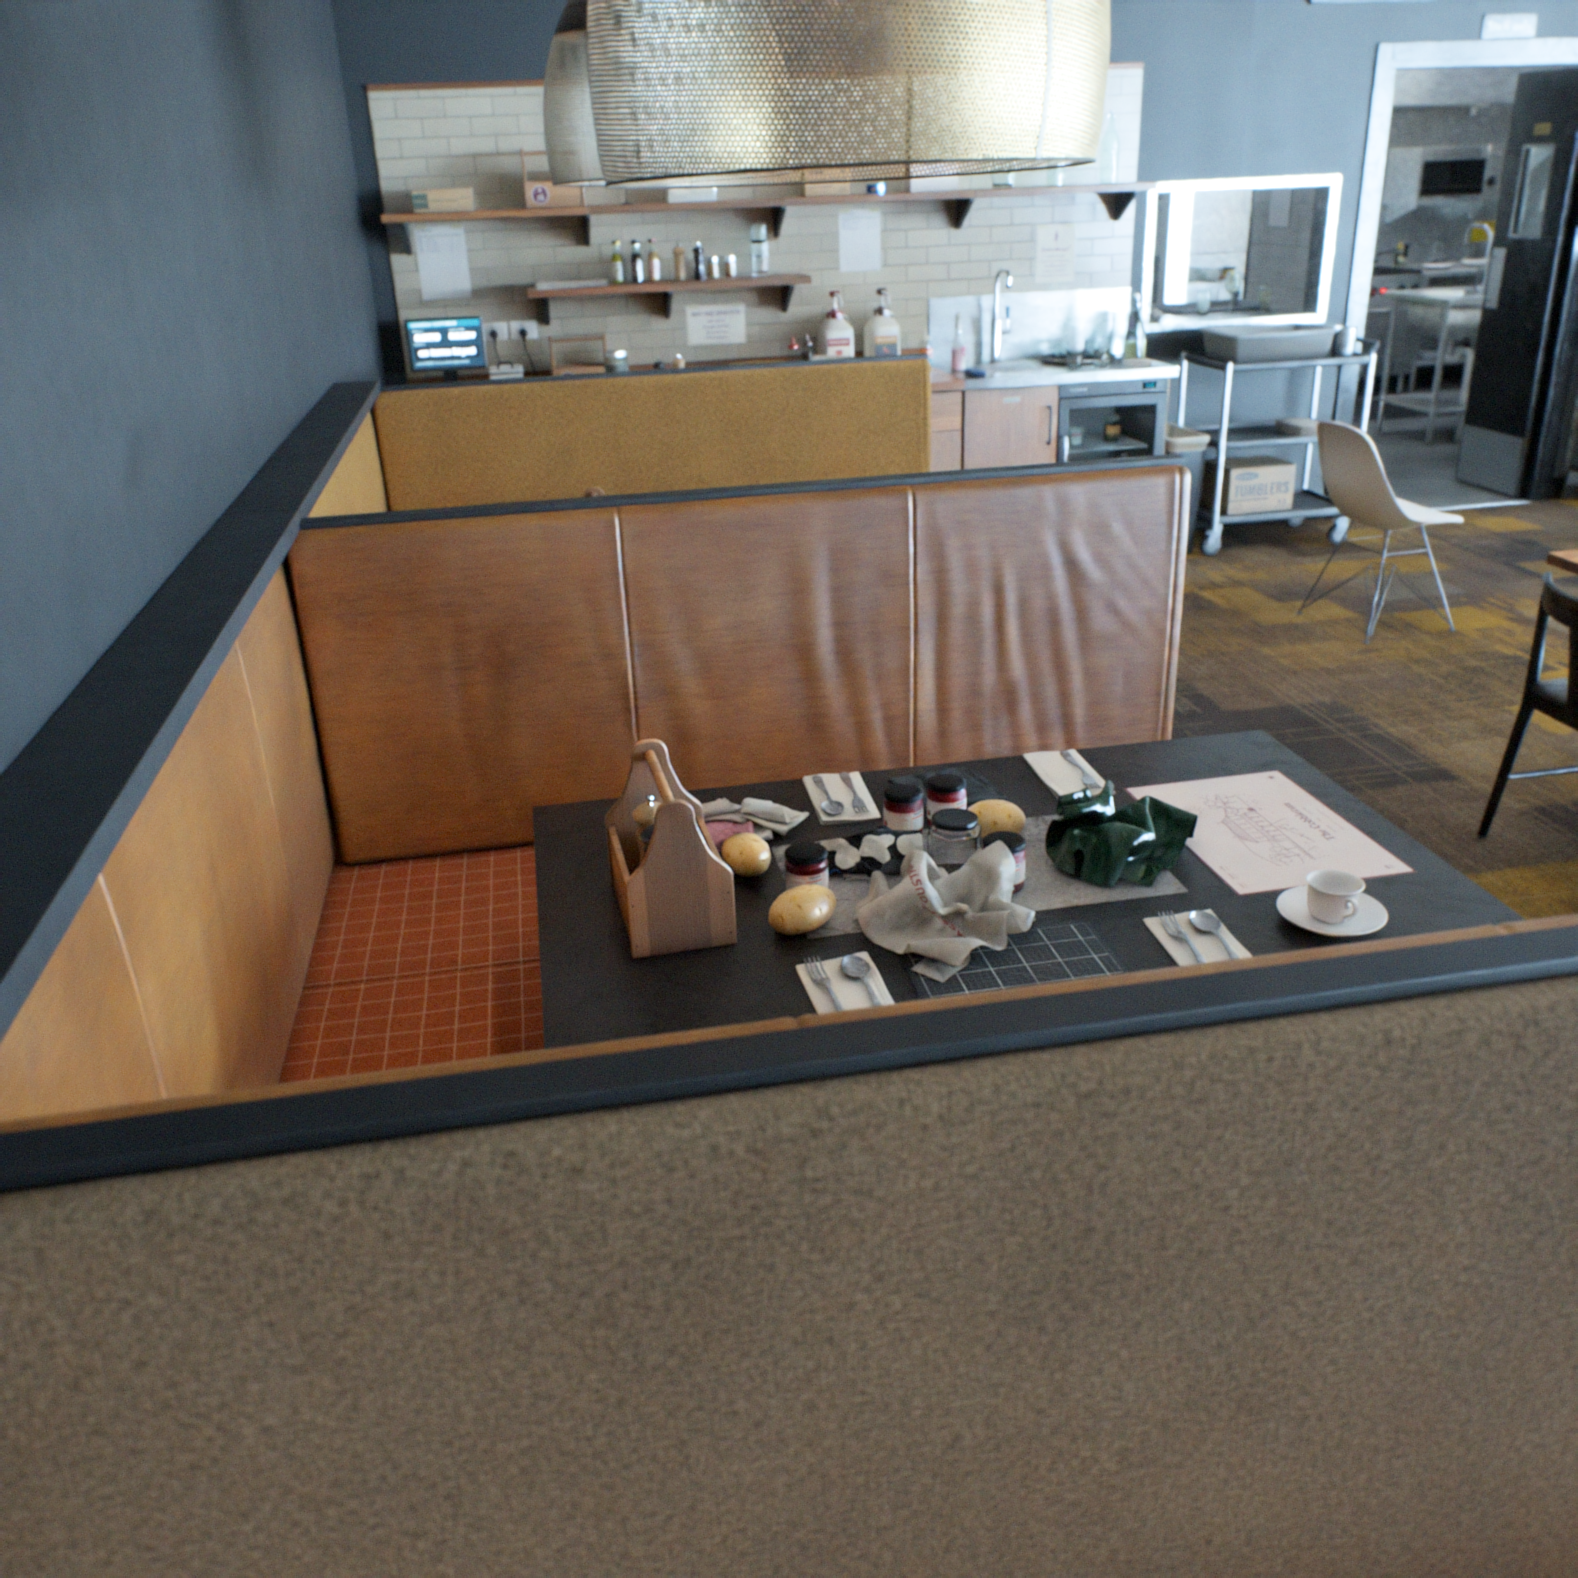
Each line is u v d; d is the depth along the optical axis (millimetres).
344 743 2886
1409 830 3984
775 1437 1082
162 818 1747
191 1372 965
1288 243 7328
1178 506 3016
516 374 6066
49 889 1277
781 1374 1058
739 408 4758
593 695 2939
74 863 1325
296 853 2555
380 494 4549
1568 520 7174
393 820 2973
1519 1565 1329
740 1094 1012
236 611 2119
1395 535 7023
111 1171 956
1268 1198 1080
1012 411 6298
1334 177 6724
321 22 5319
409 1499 1042
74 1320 935
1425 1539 1282
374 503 4351
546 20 5884
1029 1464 1143
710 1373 1046
